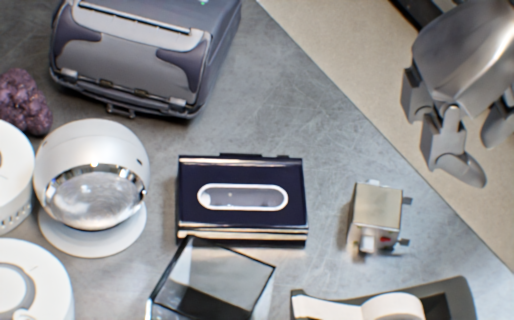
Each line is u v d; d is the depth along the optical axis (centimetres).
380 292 110.6
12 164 111.2
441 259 113.6
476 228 228.3
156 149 119.2
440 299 105.0
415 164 237.2
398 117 244.9
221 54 120.8
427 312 106.3
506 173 237.8
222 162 114.7
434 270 112.7
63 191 104.6
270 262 111.6
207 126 121.7
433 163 92.4
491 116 96.2
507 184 236.0
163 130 120.8
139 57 116.9
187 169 113.8
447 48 90.6
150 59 116.8
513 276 113.1
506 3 89.3
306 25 259.8
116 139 105.7
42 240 111.0
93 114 121.4
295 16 261.3
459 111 89.6
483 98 89.0
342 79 250.4
